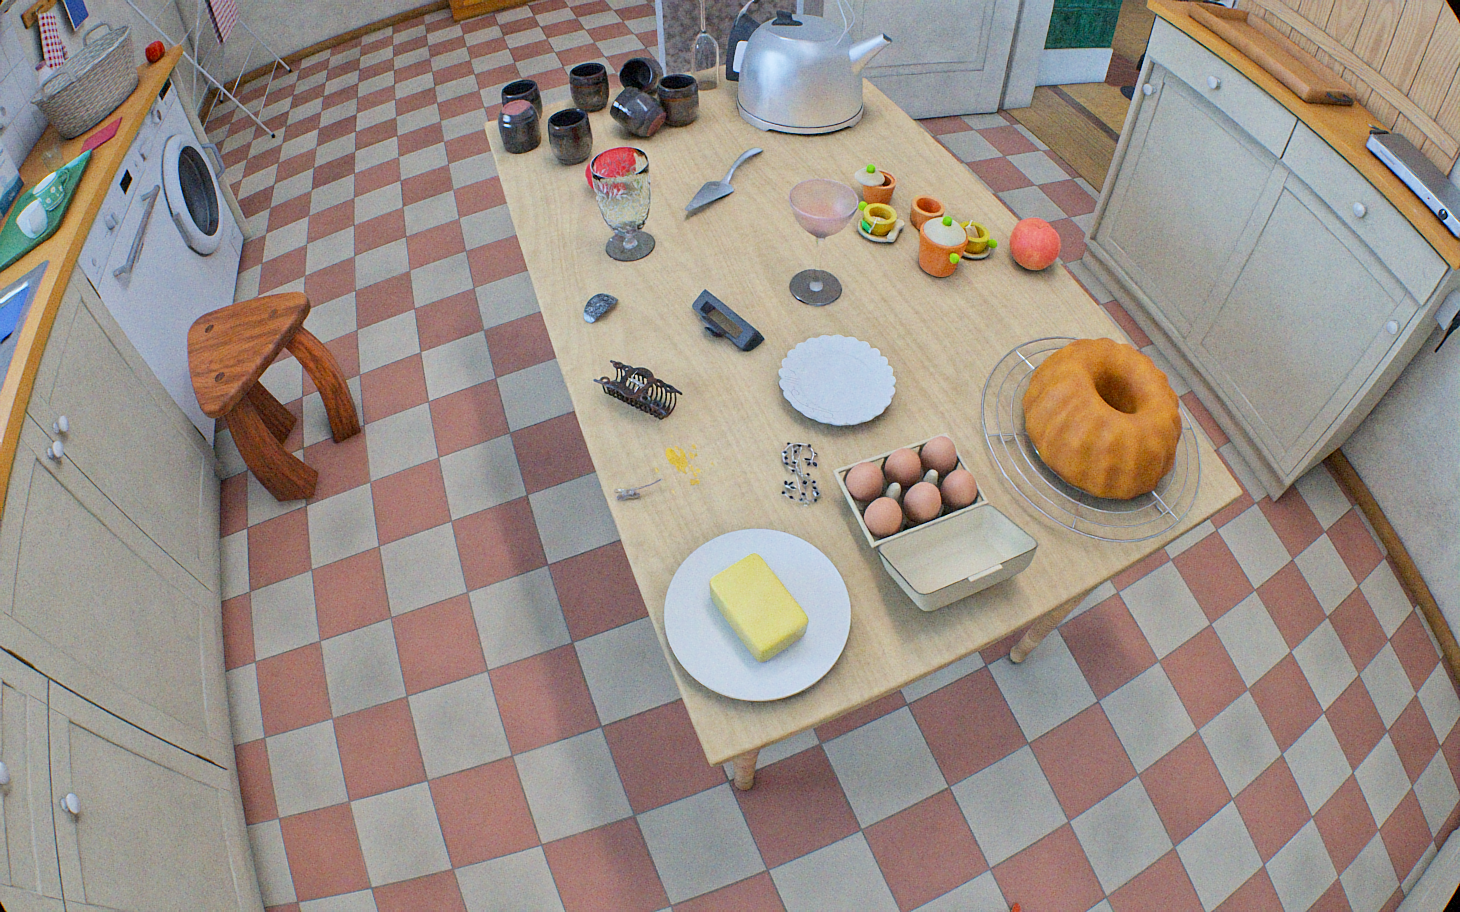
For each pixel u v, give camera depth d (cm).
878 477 82.6
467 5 344.5
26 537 82.7
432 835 131.1
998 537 80.9
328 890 121.9
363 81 318.6
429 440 187.5
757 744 71.5
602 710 147.8
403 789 136.5
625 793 137.8
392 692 148.9
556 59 311.6
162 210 164.0
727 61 133.6
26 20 134.3
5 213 124.8
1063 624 155.4
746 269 110.0
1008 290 107.5
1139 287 201.1
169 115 179.4
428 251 231.9
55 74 121.7
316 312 218.2
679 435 93.0
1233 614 153.1
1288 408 155.8
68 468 100.3
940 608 79.2
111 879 71.8
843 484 84.7
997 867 125.9
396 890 123.6
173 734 109.7
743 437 92.7
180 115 189.0
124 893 73.2
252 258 238.5
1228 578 158.8
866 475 82.1
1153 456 79.2
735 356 100.2
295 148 284.5
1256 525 166.9
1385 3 100.8
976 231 111.0
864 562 82.7
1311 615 150.5
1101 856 124.5
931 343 101.2
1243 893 113.7
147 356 144.9
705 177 124.0
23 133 143.9
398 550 169.1
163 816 95.0
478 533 171.8
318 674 150.4
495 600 162.0
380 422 191.3
